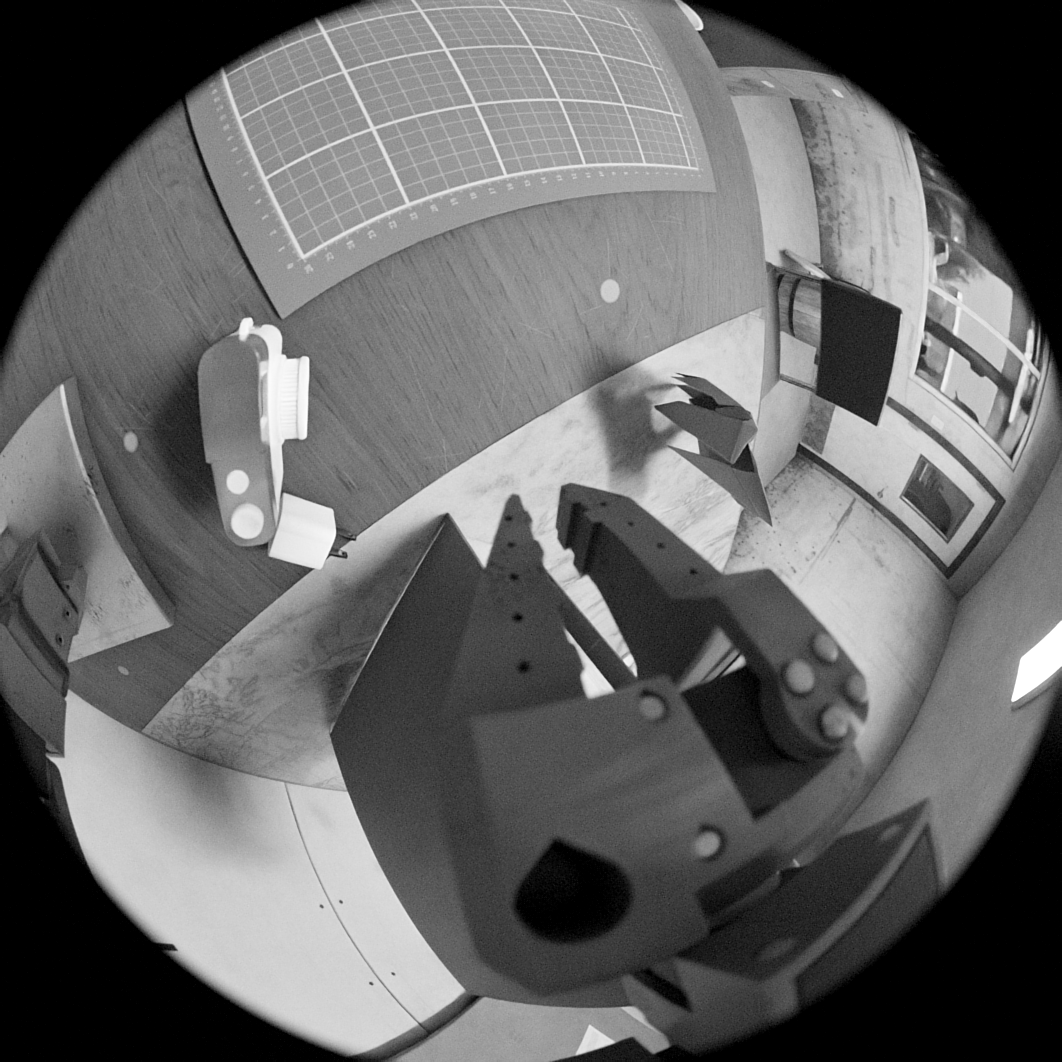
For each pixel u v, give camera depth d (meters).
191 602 0.144
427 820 0.164
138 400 0.076
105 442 0.070
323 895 0.221
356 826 0.415
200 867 0.102
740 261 0.200
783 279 1.180
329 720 0.280
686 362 0.242
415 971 0.172
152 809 0.104
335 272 0.104
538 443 0.221
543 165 0.105
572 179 0.116
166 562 0.123
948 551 1.295
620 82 0.065
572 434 0.230
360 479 0.174
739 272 0.208
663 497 0.339
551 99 0.073
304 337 0.116
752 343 0.271
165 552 0.120
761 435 2.054
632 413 0.247
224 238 0.064
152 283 0.051
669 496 0.344
